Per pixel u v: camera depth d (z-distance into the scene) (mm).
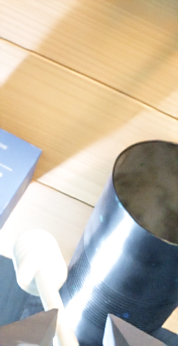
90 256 451
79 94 447
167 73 414
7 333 153
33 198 545
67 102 456
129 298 449
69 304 501
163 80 419
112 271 436
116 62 418
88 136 475
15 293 2051
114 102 444
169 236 525
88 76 434
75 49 419
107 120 458
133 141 467
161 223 521
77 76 436
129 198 499
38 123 479
